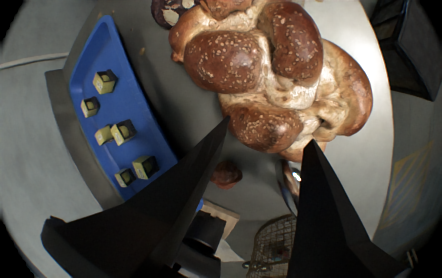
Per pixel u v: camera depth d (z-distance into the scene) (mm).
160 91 208
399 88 482
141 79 211
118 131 214
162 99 211
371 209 165
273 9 84
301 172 76
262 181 208
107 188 366
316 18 119
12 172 125
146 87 213
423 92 287
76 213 270
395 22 269
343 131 110
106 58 218
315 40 78
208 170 59
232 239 282
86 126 276
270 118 112
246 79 106
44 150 238
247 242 273
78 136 327
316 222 53
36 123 224
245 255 297
